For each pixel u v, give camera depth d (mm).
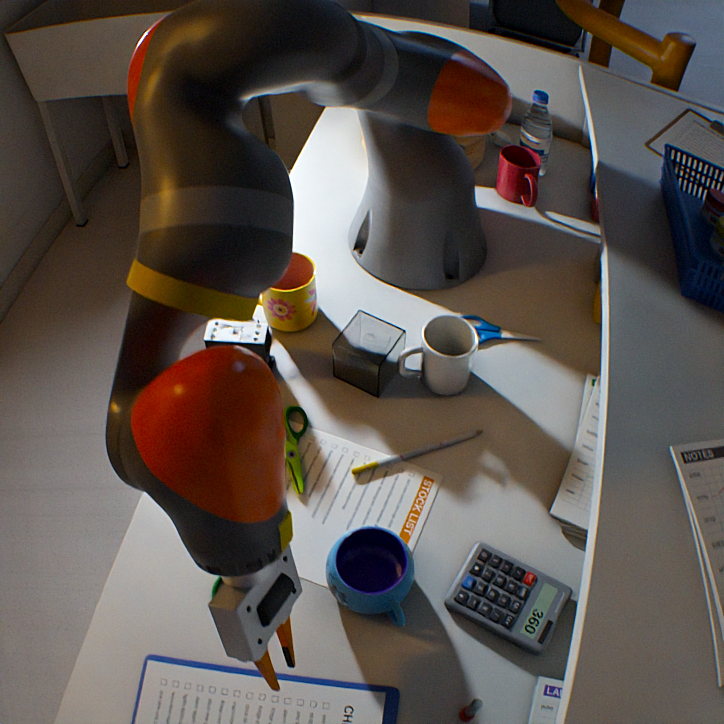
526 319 1094
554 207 1213
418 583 923
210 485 591
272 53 509
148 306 604
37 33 1523
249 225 550
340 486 990
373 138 951
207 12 496
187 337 664
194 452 573
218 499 601
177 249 551
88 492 1939
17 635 1777
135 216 2415
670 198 833
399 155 955
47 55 1619
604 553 657
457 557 934
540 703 830
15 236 2176
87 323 2204
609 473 693
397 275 1120
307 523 970
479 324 1094
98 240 2376
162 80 556
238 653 709
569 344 1068
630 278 808
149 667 898
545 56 1132
